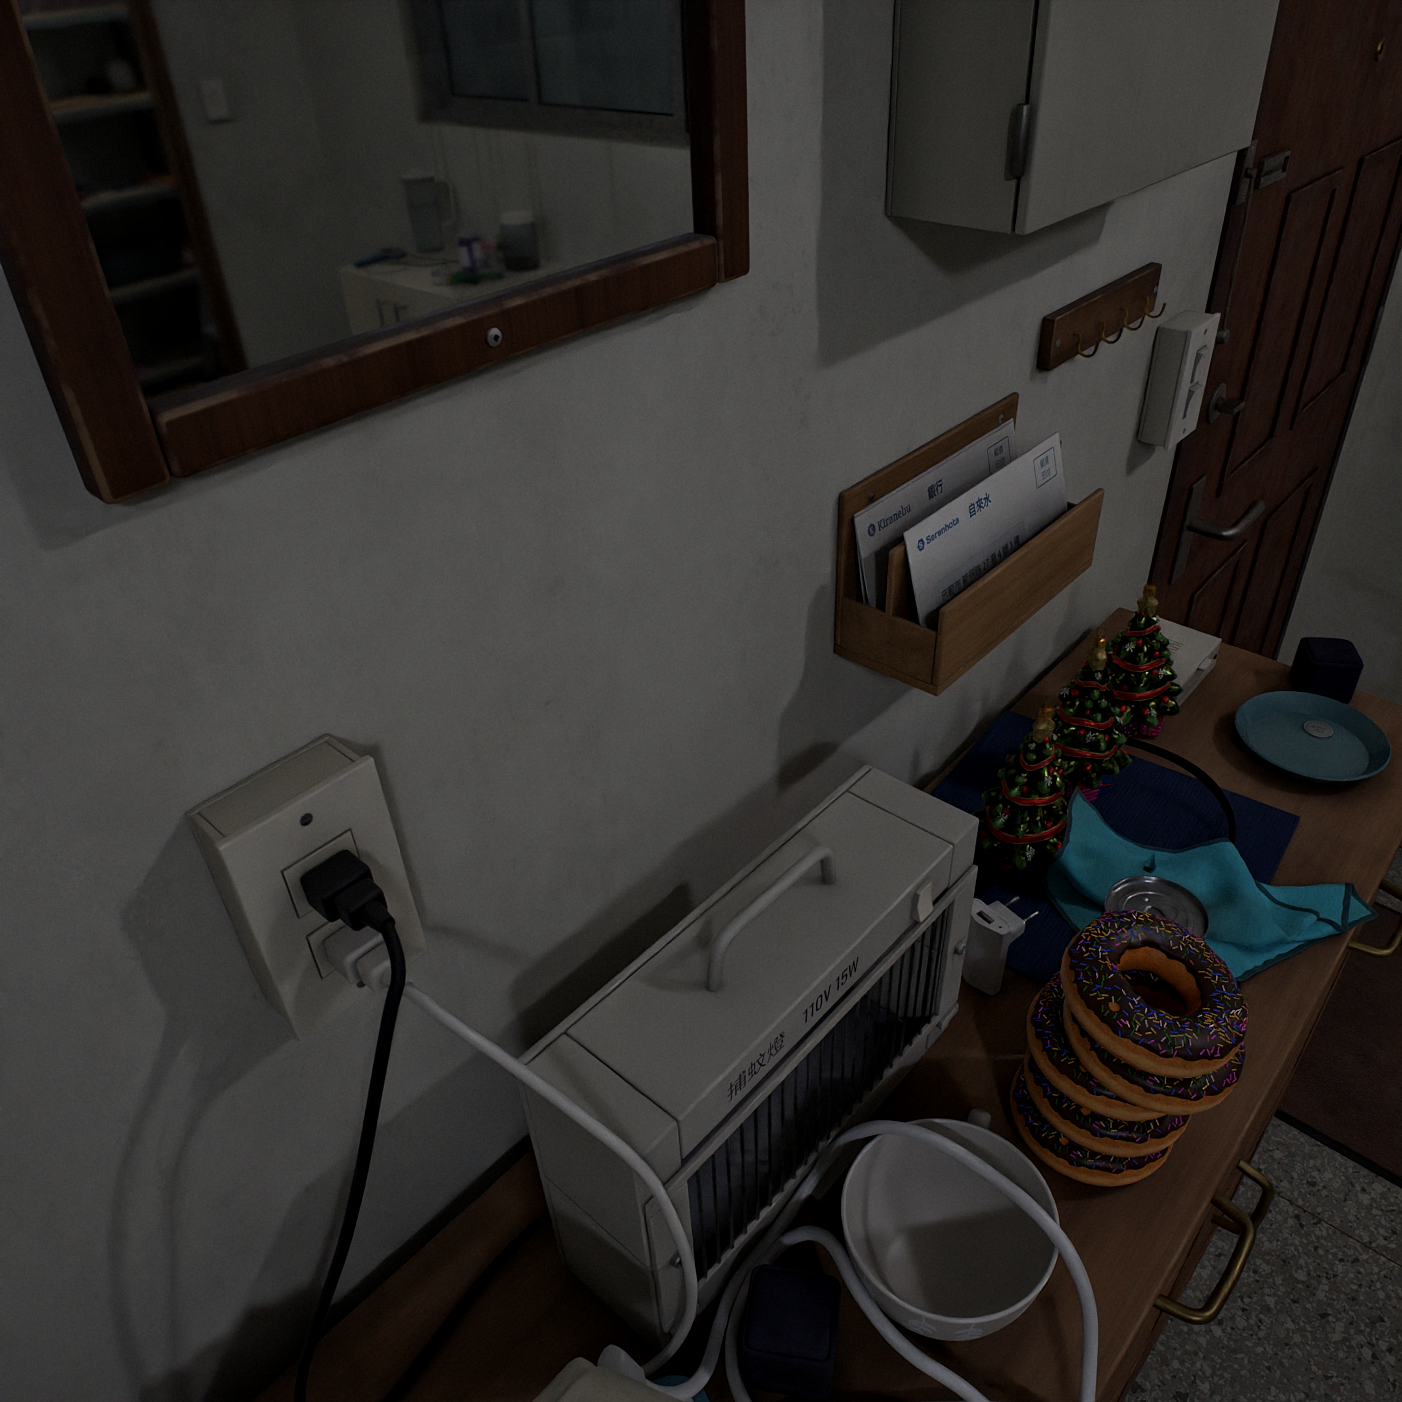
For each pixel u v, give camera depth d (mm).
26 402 351
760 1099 559
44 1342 498
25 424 354
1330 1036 1913
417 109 403
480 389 488
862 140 622
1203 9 675
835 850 647
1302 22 1066
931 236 712
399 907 519
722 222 533
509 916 645
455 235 436
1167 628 1130
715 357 598
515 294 463
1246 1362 1491
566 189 468
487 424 498
